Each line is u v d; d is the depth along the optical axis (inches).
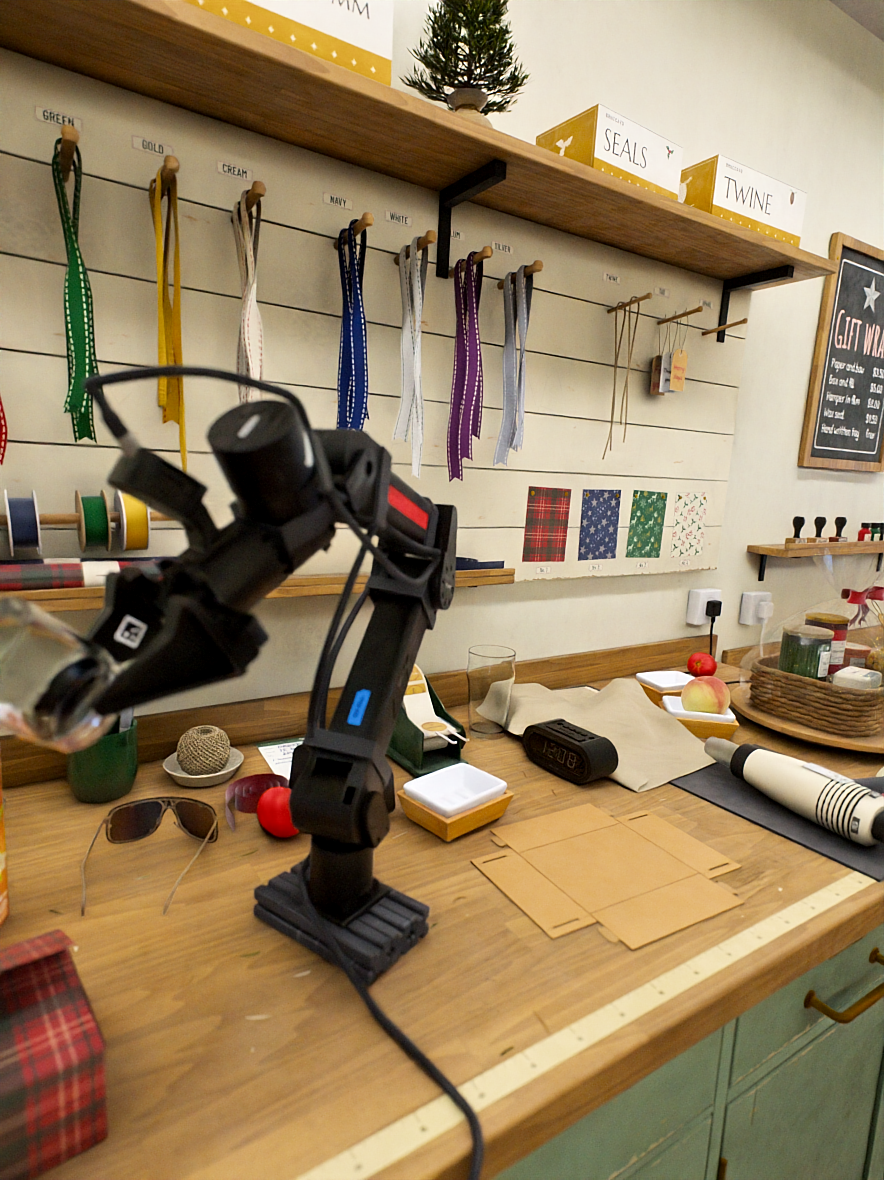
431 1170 17.79
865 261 72.39
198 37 29.75
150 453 16.19
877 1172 40.27
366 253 42.17
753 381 66.60
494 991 23.82
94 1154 17.83
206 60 31.37
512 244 47.84
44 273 33.53
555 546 55.05
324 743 25.04
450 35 39.41
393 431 45.30
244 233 35.54
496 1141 18.90
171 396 36.26
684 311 58.44
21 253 32.91
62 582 32.86
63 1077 17.18
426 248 41.46
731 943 26.95
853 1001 34.46
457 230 45.29
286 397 18.43
